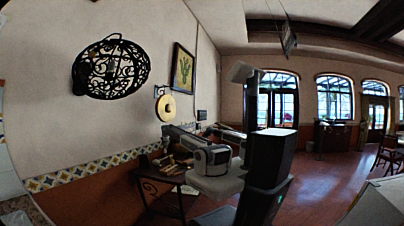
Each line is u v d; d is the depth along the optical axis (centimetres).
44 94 38.7
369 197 32.5
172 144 152.1
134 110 103.9
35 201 21.2
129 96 97.7
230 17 198.9
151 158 122.7
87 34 51.2
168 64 145.4
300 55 346.6
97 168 66.7
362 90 294.7
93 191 58.3
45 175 33.6
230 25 230.2
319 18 174.9
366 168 153.9
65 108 51.1
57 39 35.4
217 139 395.8
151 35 108.3
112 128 83.2
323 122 312.7
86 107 64.0
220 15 193.5
